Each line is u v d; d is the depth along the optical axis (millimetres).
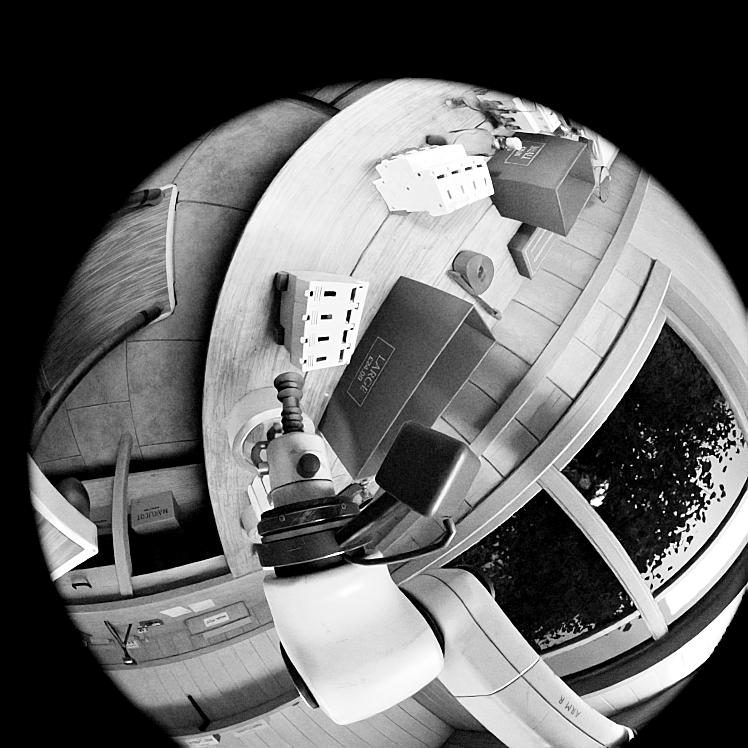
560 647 412
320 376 269
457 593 119
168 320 441
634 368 296
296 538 86
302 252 138
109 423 397
